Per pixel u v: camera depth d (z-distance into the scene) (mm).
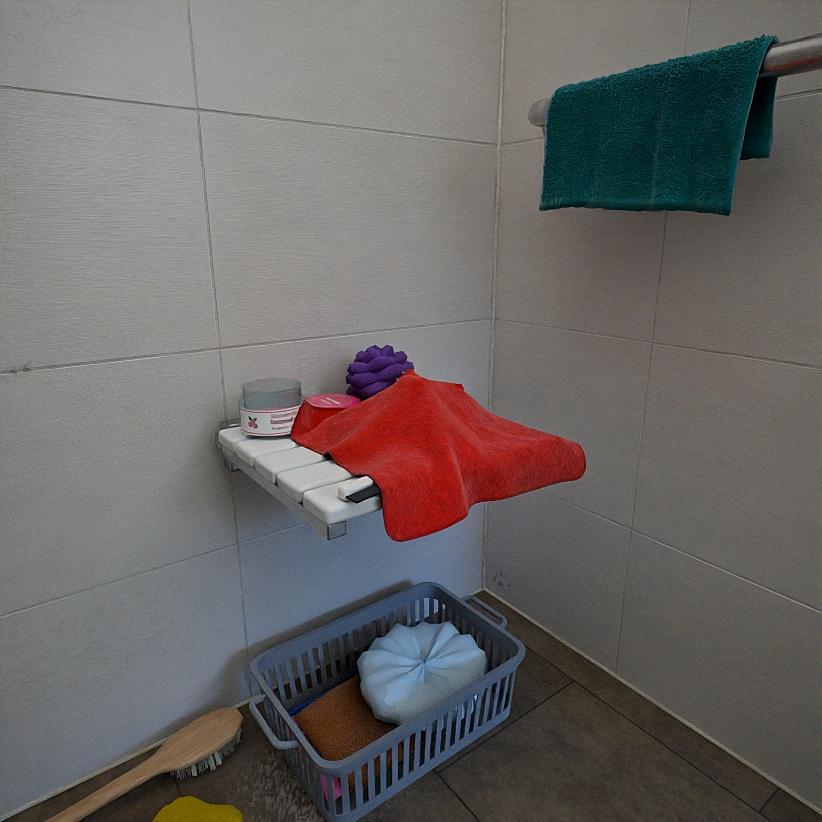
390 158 914
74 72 656
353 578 1056
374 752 748
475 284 1073
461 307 1065
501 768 850
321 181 855
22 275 669
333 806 755
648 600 942
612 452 950
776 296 720
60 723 806
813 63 581
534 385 1061
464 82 963
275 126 799
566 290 970
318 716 866
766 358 741
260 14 757
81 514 762
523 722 929
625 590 975
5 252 655
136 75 692
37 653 768
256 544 924
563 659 1063
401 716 836
